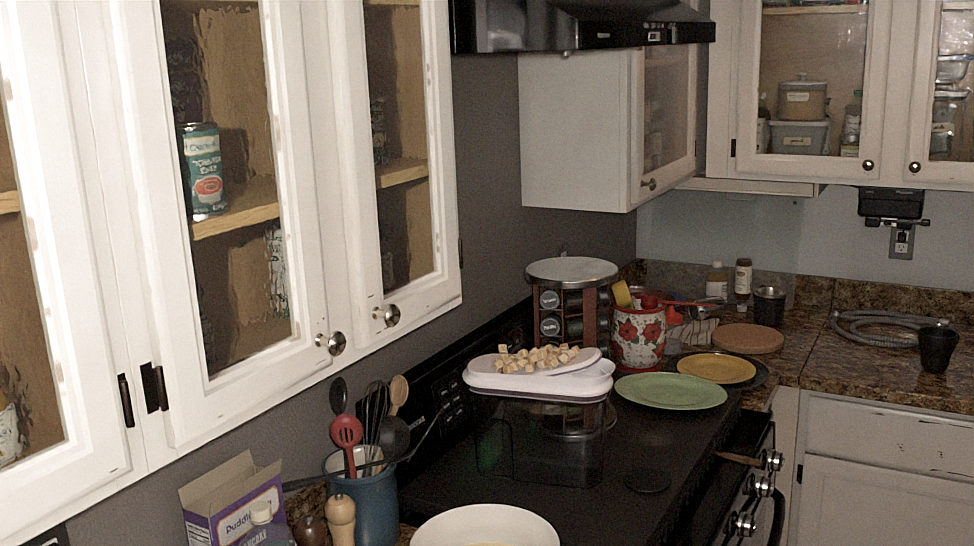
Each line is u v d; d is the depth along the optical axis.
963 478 2.016
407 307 1.185
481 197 1.950
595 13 1.240
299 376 0.998
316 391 1.498
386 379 1.687
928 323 2.390
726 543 1.562
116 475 0.781
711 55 2.361
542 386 1.497
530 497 1.528
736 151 2.379
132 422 0.792
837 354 2.266
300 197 0.967
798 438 2.224
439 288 1.256
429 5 1.161
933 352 2.079
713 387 1.930
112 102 0.757
